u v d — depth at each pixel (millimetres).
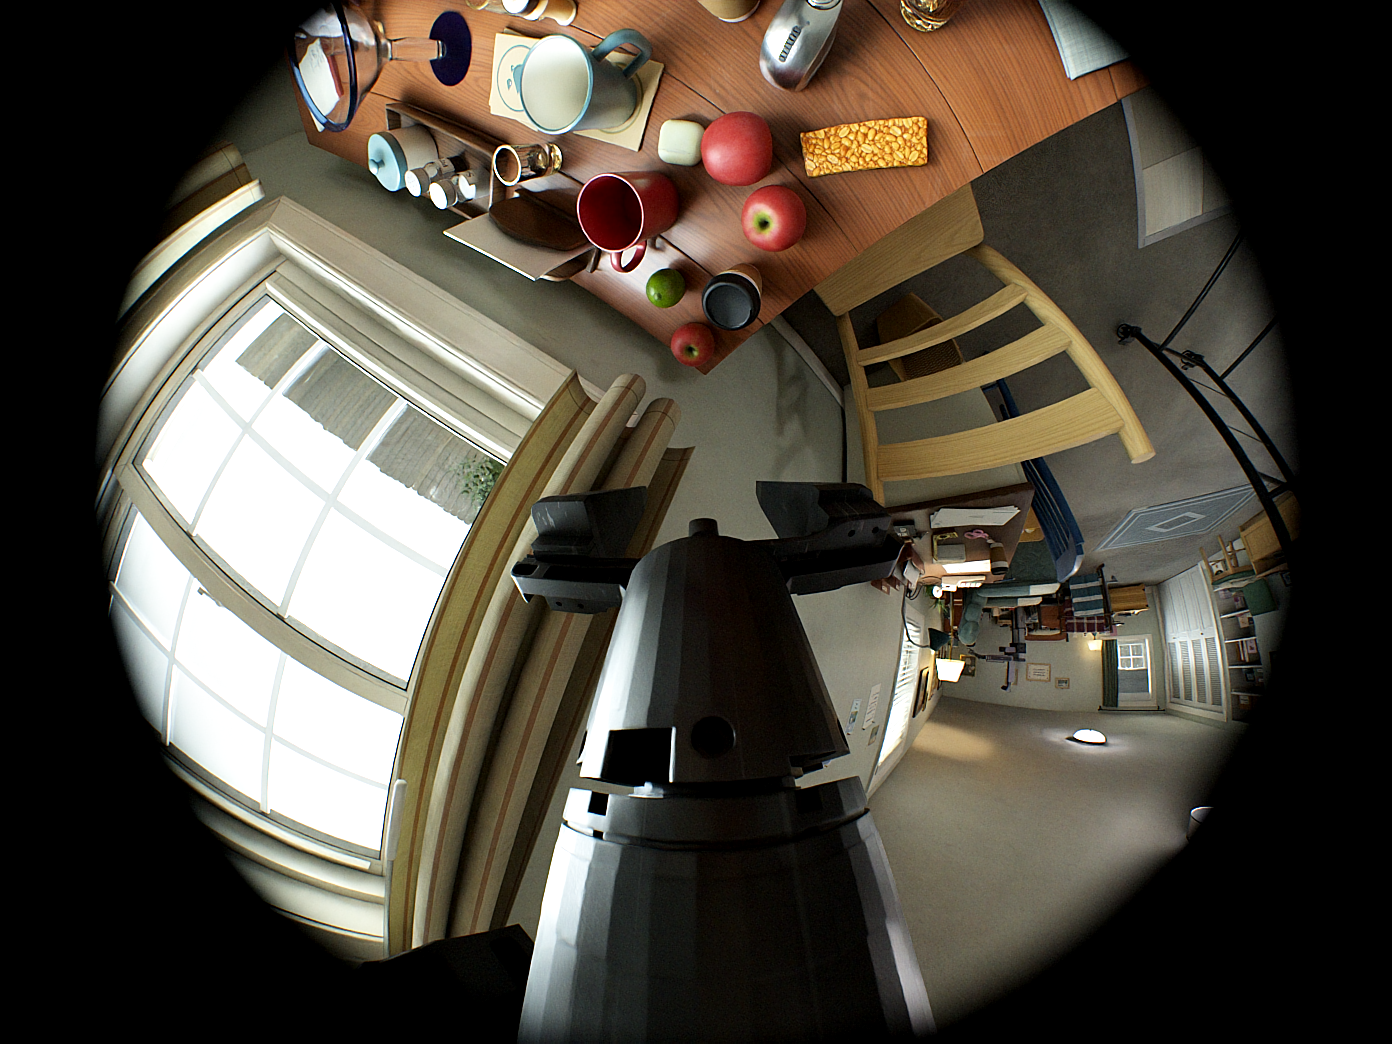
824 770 543
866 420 378
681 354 344
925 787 722
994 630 2857
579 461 210
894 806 625
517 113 92
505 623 147
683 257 264
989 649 2759
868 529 85
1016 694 1905
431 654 141
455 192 134
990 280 423
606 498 113
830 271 225
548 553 93
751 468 589
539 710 140
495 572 225
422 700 123
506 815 85
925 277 543
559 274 255
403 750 83
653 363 487
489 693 123
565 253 227
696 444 507
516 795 99
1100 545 872
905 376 733
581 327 405
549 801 138
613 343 440
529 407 341
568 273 263
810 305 825
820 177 141
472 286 284
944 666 1764
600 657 236
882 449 348
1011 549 531
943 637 749
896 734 1065
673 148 136
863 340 860
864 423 379
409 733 97
